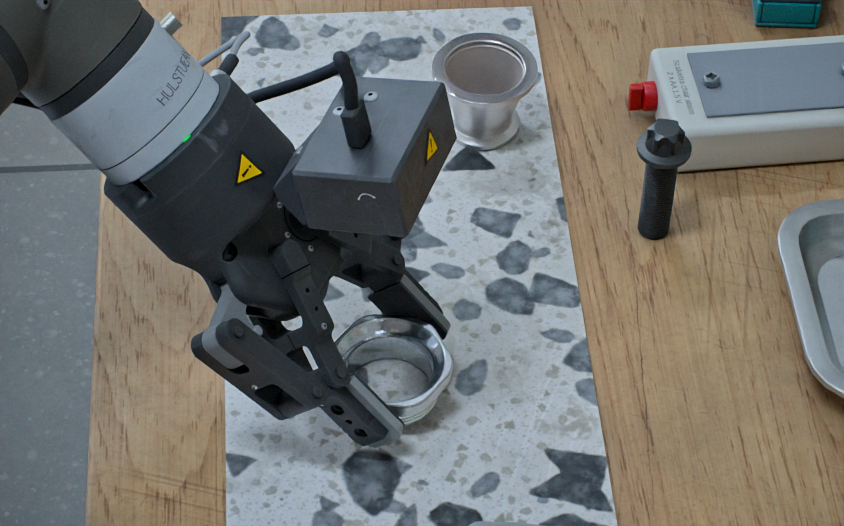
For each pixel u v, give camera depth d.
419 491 0.959
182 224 0.907
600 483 0.964
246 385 0.923
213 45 1.167
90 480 0.962
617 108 1.138
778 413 0.996
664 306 1.041
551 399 0.997
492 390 1.000
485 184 1.094
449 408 0.992
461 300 1.039
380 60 1.159
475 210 1.081
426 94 0.891
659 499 0.961
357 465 0.968
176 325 1.027
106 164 0.907
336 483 0.961
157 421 0.986
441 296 1.041
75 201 2.343
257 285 0.922
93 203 2.342
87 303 2.240
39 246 2.296
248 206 0.907
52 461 2.097
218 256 0.914
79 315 2.229
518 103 1.137
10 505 2.059
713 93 1.100
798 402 1.001
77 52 0.877
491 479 0.964
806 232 1.055
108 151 0.899
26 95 0.899
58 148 2.400
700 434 0.987
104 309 1.033
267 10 1.188
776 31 1.184
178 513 0.950
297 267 0.931
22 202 2.341
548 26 1.183
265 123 0.923
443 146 0.901
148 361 1.011
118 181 0.913
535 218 1.078
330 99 1.136
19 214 2.328
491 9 1.190
